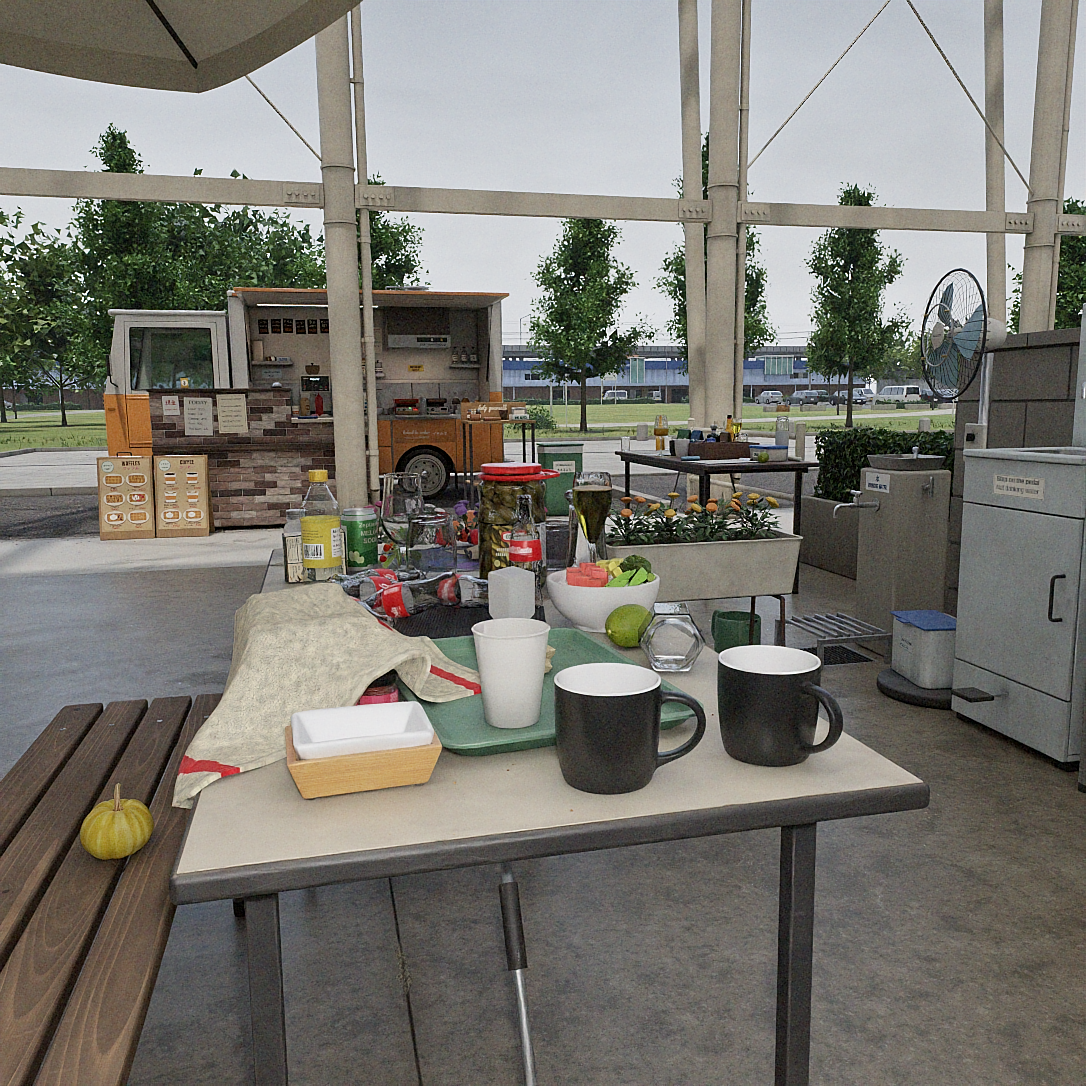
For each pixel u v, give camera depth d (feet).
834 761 2.697
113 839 4.002
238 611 3.690
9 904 3.732
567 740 2.485
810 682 2.613
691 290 27.146
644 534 9.975
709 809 2.399
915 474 11.645
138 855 4.120
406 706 2.759
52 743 5.502
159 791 4.799
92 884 3.877
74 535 24.403
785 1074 3.036
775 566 9.615
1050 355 11.200
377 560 5.748
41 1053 2.940
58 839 4.283
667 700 2.530
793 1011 2.999
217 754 2.765
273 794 2.510
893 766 2.657
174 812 4.548
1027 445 11.624
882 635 11.672
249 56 10.561
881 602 12.049
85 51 10.762
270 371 32.225
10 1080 2.763
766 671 2.593
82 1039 2.934
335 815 2.378
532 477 4.977
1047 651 8.403
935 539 11.846
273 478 25.152
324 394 31.870
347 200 22.901
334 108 22.494
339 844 2.221
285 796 2.496
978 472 9.168
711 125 25.127
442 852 2.225
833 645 12.682
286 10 9.763
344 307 23.196
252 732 2.884
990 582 9.075
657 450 19.510
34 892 3.831
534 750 2.804
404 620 4.455
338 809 2.412
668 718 2.878
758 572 9.584
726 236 25.324
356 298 23.373
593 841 2.316
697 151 26.955
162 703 6.212
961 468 12.837
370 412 23.984
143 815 4.115
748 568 9.545
